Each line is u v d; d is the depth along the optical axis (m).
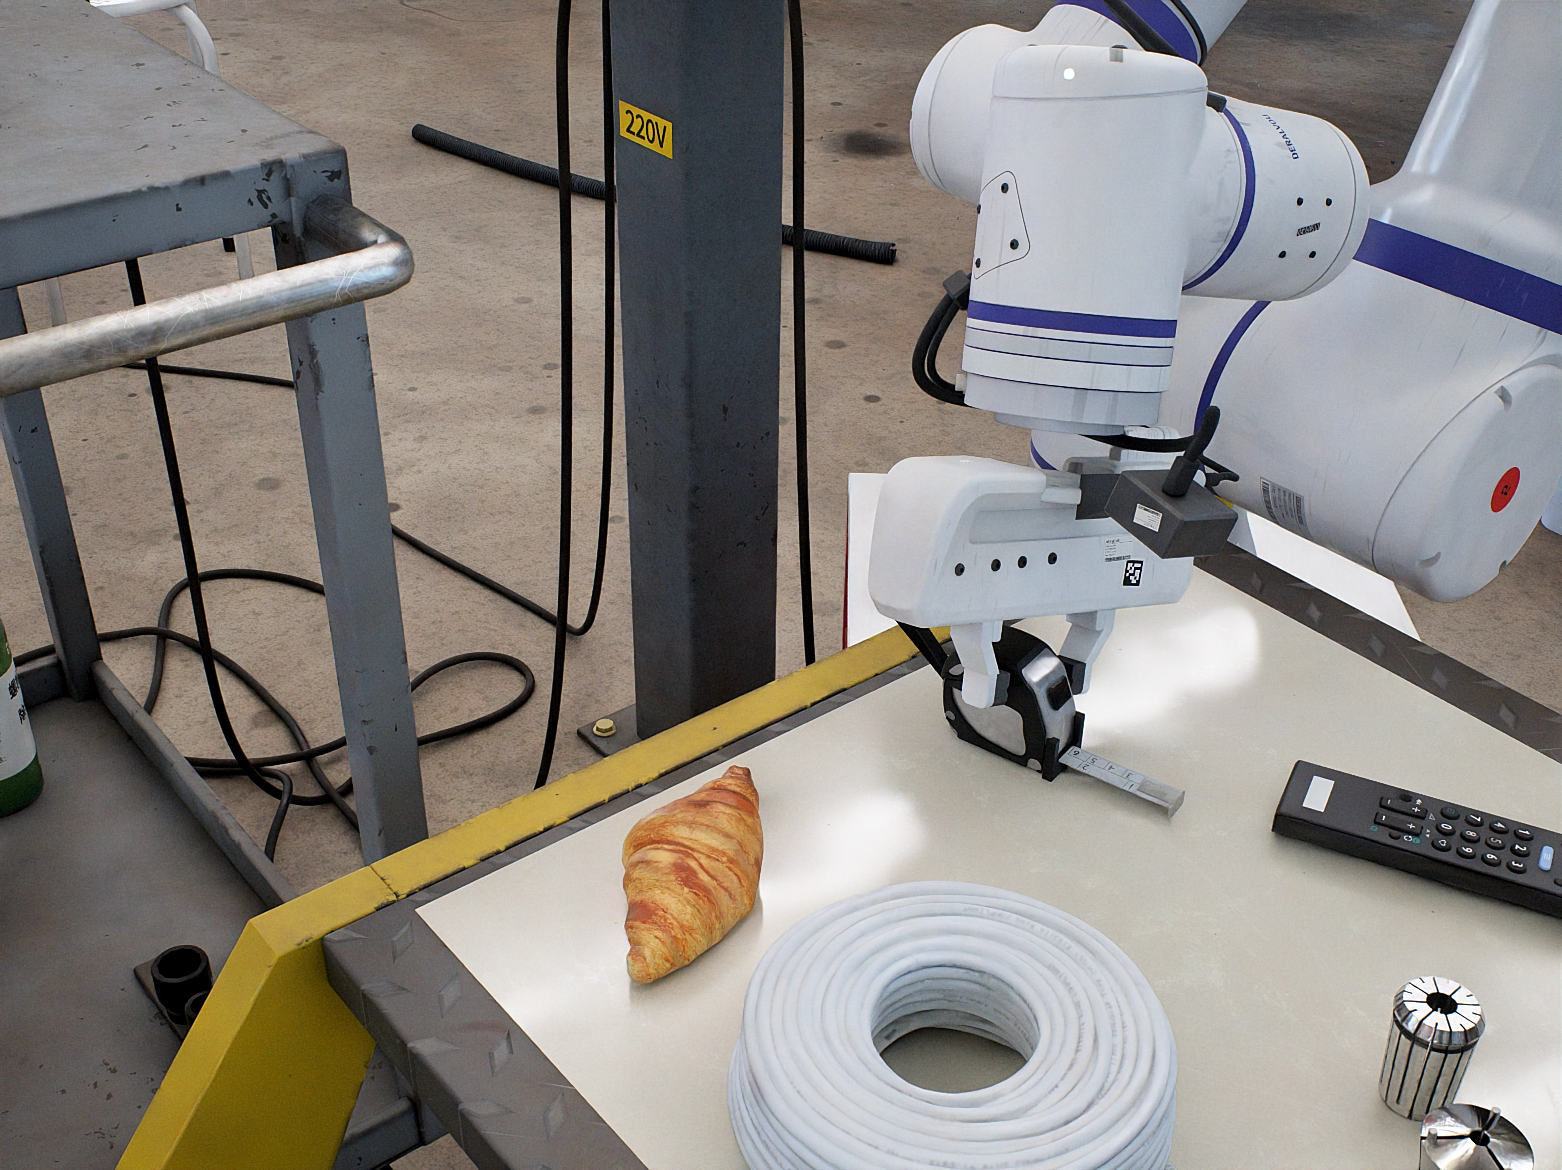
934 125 1.015
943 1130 0.642
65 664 1.496
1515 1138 0.609
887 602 0.831
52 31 0.947
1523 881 0.815
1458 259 1.039
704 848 0.802
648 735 1.720
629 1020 0.763
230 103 0.850
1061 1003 0.702
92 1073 1.172
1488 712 0.959
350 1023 0.841
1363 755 0.925
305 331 0.833
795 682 0.974
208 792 1.362
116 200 0.748
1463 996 0.709
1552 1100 0.733
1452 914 0.825
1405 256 1.055
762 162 1.405
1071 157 0.806
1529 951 0.806
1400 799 0.864
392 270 0.752
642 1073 0.738
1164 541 0.804
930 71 1.018
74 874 1.334
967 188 1.022
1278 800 0.893
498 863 0.847
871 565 0.840
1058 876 0.844
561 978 0.783
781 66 1.376
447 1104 0.735
